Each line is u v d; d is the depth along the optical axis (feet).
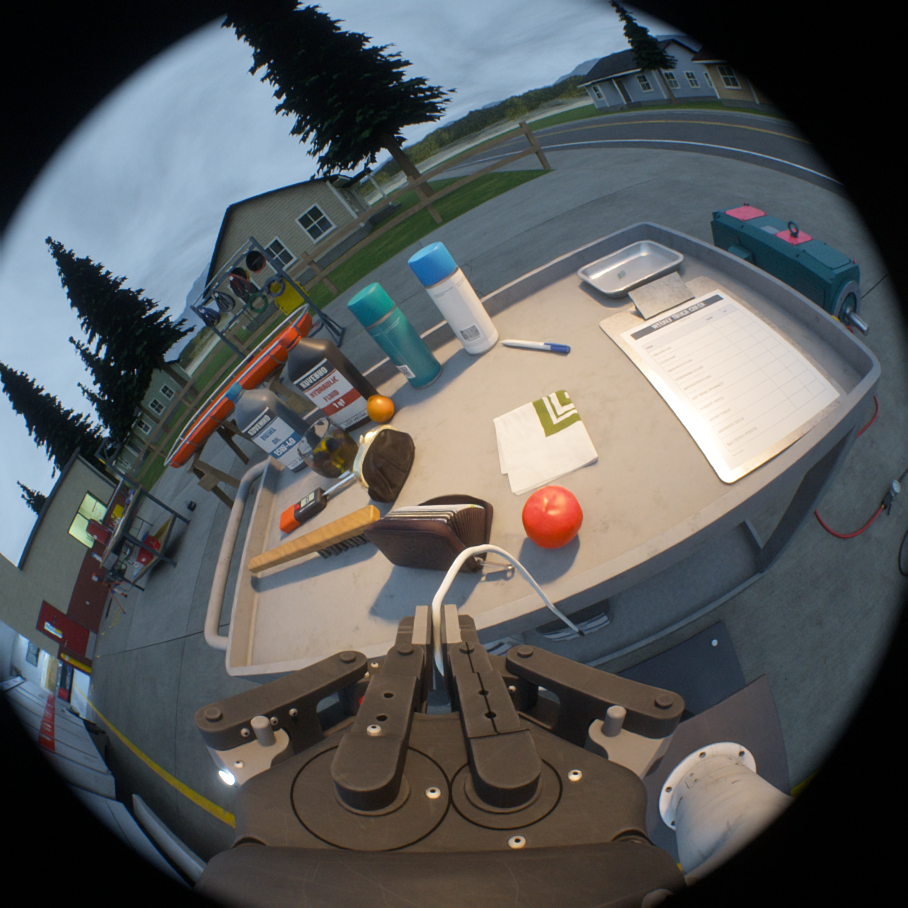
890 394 1.320
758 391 0.832
